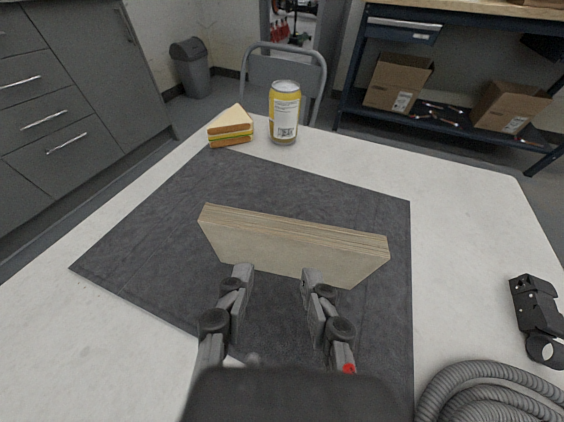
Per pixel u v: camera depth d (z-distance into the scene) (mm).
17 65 805
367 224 316
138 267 259
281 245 187
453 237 312
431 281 266
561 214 1339
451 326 234
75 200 1194
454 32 1634
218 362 66
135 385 191
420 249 296
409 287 256
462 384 201
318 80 832
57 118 962
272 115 399
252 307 235
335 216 324
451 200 362
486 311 245
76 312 228
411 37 1266
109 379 193
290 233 176
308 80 853
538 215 1326
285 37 4140
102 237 284
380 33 1305
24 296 236
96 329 219
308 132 488
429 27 1188
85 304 233
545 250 303
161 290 242
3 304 230
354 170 404
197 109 2061
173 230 295
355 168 408
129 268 257
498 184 394
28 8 786
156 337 216
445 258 288
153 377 196
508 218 340
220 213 187
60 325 220
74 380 192
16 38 782
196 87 2090
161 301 235
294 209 330
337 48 1997
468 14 1118
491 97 1530
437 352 217
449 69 1802
